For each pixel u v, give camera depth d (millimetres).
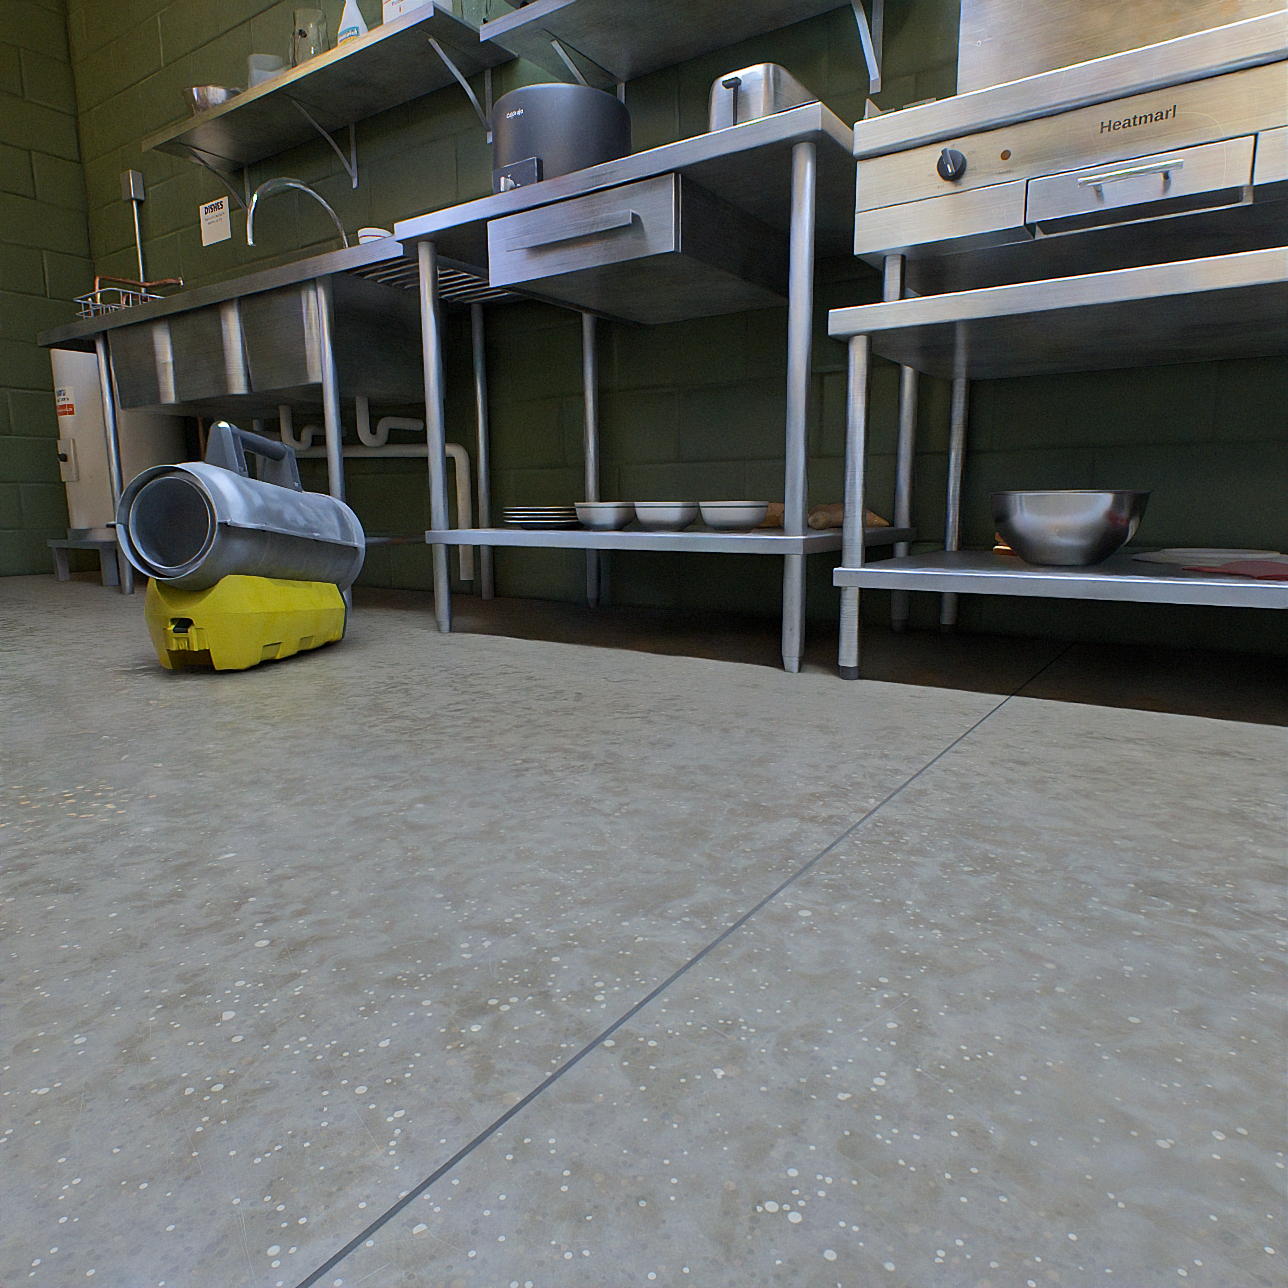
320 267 2113
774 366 2159
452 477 2858
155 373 2694
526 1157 403
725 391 2246
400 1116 430
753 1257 348
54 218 3840
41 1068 469
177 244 3577
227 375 2481
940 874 704
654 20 1994
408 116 2748
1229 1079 453
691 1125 422
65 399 3320
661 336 2331
